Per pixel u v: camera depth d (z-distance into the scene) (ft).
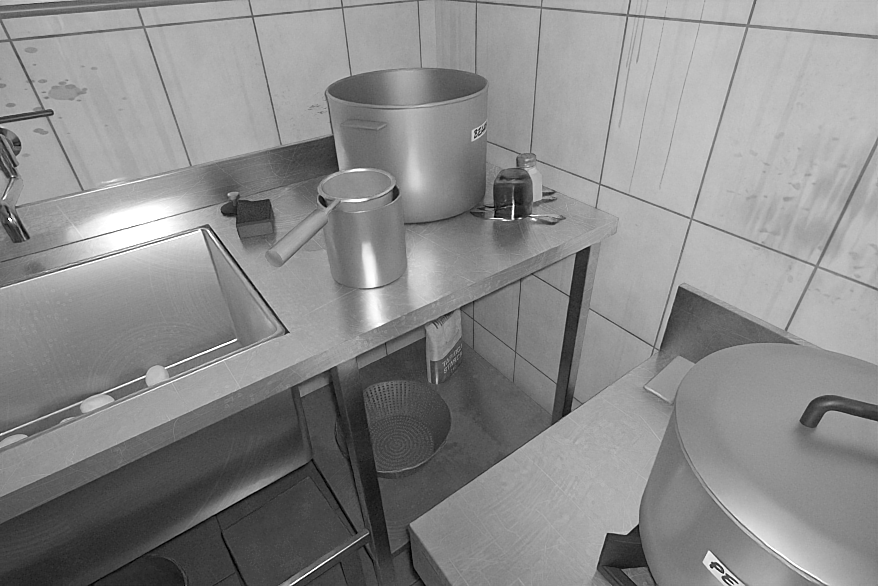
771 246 2.520
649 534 1.849
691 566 1.585
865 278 2.238
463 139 3.036
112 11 2.813
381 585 3.778
